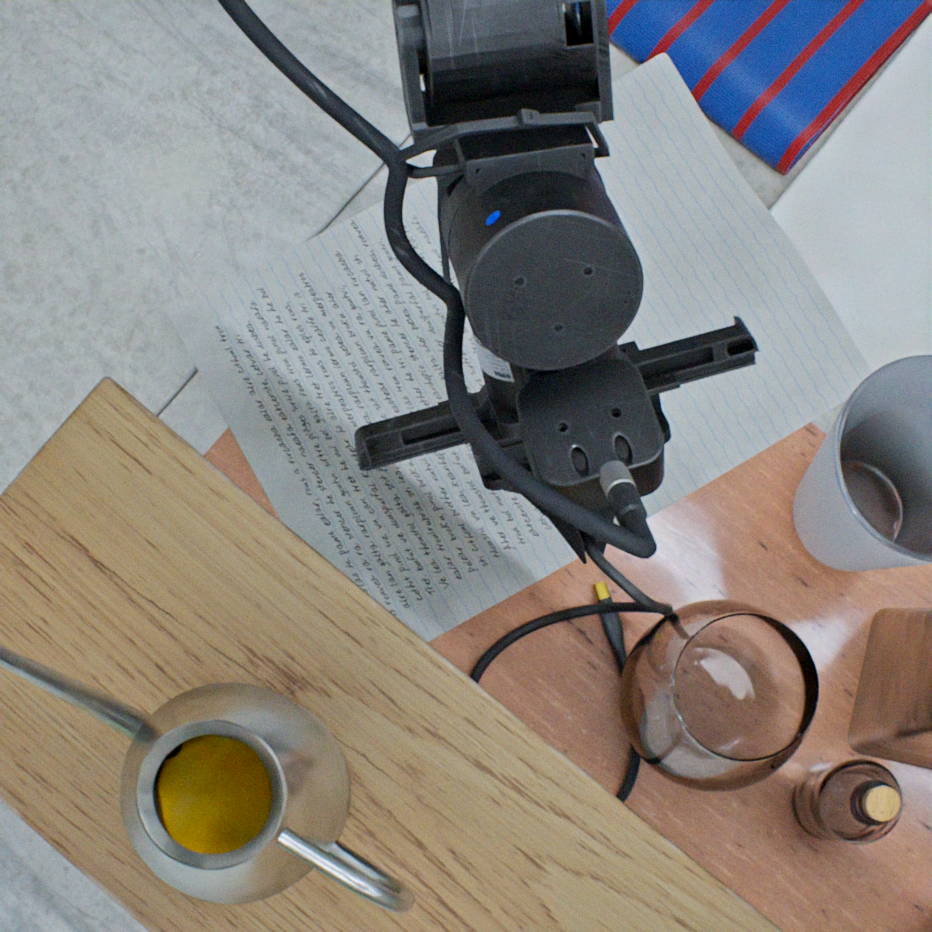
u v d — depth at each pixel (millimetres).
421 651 656
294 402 811
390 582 795
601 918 636
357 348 817
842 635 795
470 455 808
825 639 794
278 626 656
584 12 567
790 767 781
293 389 812
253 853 516
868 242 824
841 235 824
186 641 654
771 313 816
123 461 668
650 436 578
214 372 815
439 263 826
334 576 661
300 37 852
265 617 657
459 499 803
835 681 790
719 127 847
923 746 723
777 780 780
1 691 648
